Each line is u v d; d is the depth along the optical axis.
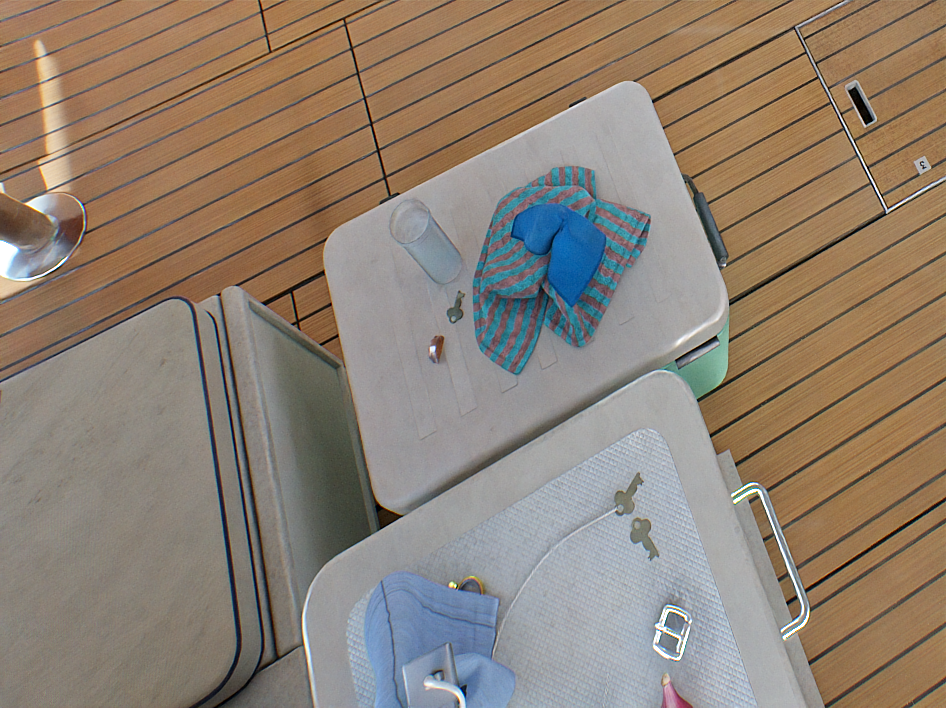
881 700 1.427
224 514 1.131
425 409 1.270
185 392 1.188
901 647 1.455
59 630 1.082
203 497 1.136
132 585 1.096
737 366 1.640
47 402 1.188
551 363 1.289
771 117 1.837
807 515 1.537
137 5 1.997
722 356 1.480
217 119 1.878
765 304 1.683
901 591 1.487
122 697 1.057
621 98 1.456
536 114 1.858
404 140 1.845
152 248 1.770
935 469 1.560
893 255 1.713
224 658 1.067
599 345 1.298
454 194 1.399
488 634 0.915
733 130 1.829
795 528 1.530
